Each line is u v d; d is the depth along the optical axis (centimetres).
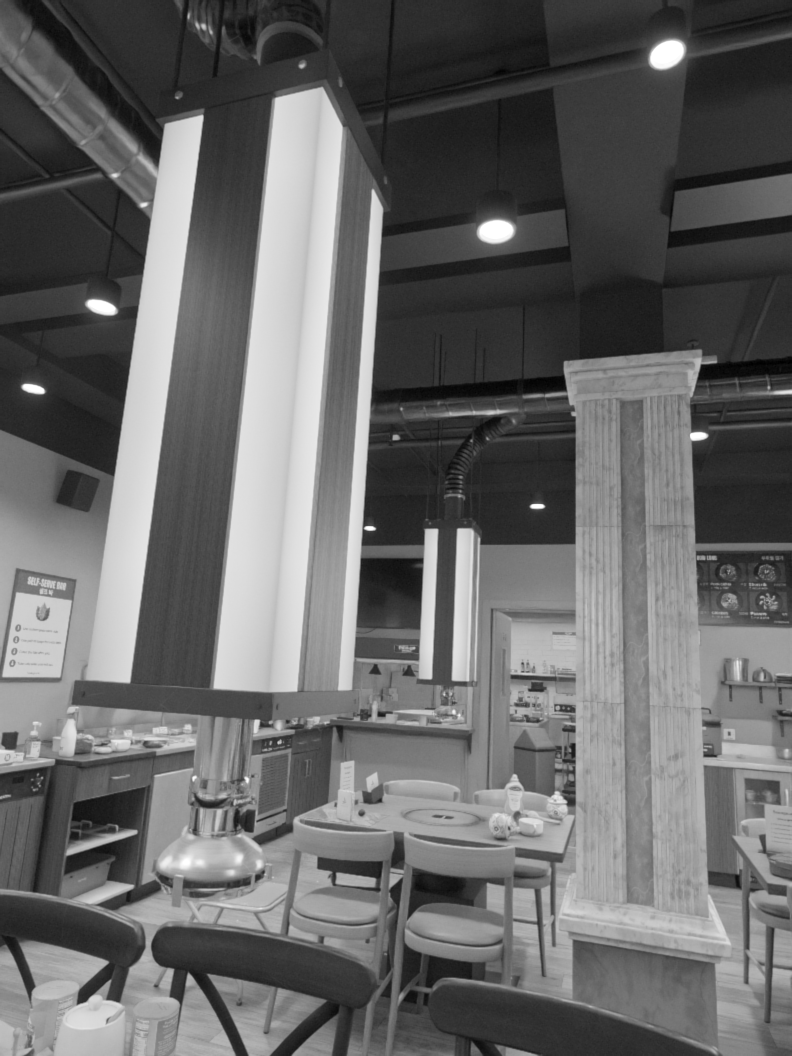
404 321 368.3
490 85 183.8
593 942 229.6
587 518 262.4
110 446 484.8
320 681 83.0
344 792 317.0
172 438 82.4
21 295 304.5
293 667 78.0
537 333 373.5
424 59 210.3
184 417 82.5
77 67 151.0
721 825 501.8
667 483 256.5
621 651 249.6
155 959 136.8
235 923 379.3
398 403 329.9
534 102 223.8
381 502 711.9
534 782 782.3
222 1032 267.1
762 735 562.2
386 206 110.0
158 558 79.3
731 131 231.2
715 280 284.0
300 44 102.0
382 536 703.4
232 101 91.0
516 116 229.8
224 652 75.0
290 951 132.9
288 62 89.3
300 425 80.5
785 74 208.8
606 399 269.9
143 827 406.2
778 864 259.2
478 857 258.3
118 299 262.0
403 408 330.0
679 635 244.2
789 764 507.7
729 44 166.8
